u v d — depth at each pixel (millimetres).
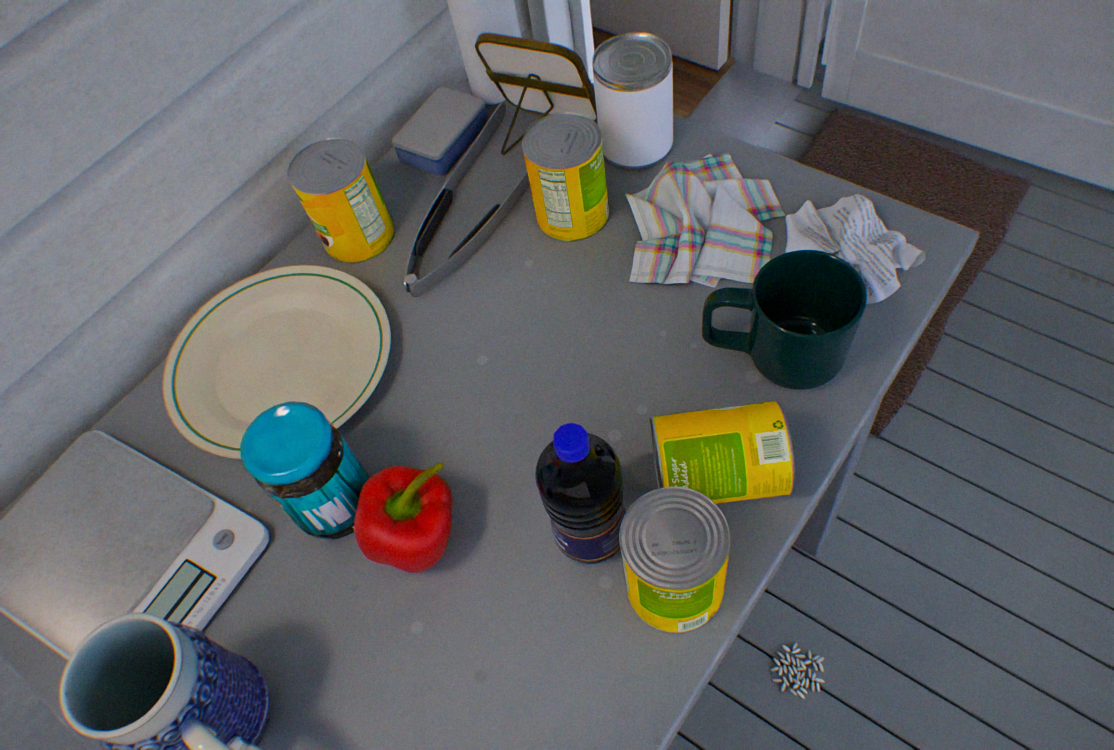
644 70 843
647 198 878
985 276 1682
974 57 1703
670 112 888
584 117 827
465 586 695
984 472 1469
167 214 805
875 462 1500
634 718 628
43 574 719
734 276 828
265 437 648
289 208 928
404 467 691
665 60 848
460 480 747
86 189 733
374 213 861
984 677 1297
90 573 714
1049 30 1582
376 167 968
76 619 694
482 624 677
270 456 639
